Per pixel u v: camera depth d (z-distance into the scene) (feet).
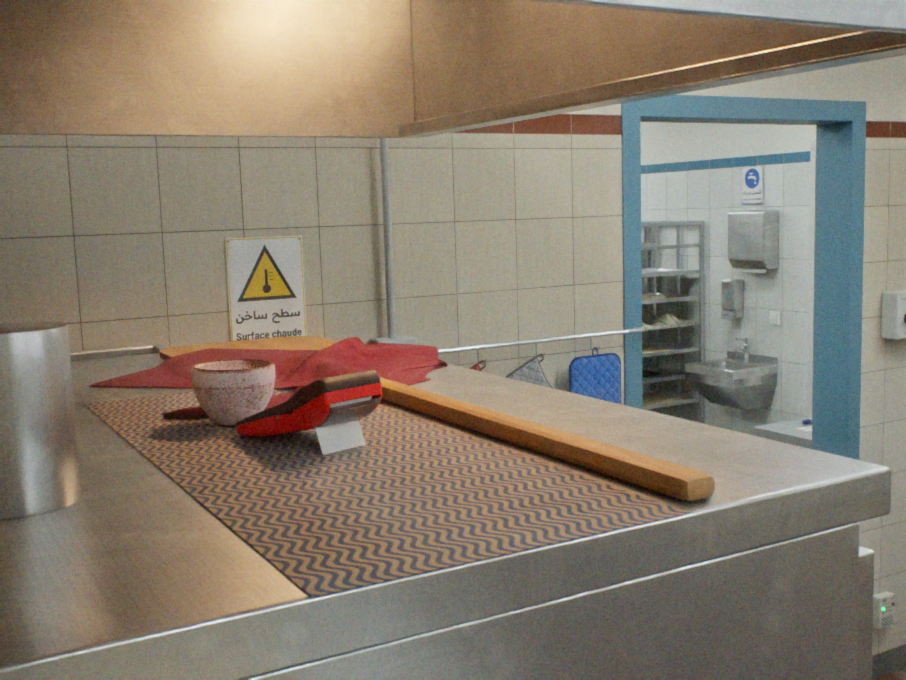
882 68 11.802
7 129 5.624
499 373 9.625
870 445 12.339
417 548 2.419
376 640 2.230
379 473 3.130
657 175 22.193
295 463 3.291
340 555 2.386
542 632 2.472
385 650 2.262
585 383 9.866
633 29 4.829
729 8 2.743
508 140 9.427
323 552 2.411
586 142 9.859
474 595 2.344
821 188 12.087
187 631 2.018
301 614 2.136
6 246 7.428
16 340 2.743
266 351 5.767
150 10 5.933
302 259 8.538
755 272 19.955
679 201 21.659
